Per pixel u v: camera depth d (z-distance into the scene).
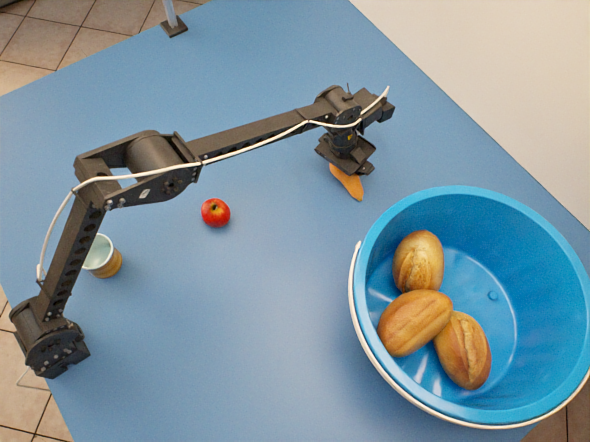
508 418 0.675
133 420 0.895
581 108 0.942
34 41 2.318
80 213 0.636
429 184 1.136
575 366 0.710
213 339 0.964
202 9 1.364
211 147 0.710
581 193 1.056
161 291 1.004
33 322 0.786
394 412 0.915
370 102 0.949
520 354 0.886
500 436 0.903
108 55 1.279
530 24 0.938
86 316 0.977
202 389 0.923
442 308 0.810
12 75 2.223
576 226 1.100
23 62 2.259
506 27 0.988
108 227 1.063
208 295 1.003
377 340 0.717
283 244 1.058
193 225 1.072
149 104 1.213
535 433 1.625
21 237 1.047
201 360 0.946
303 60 1.292
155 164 0.637
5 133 1.162
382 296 0.947
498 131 1.169
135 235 1.057
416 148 1.180
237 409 0.909
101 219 0.661
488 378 0.885
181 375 0.933
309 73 1.273
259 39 1.321
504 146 1.180
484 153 1.179
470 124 1.216
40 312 0.771
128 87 1.235
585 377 0.708
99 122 1.185
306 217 1.089
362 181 1.134
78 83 1.235
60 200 1.089
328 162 1.154
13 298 0.988
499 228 0.880
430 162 1.163
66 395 0.911
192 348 0.956
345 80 1.267
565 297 0.800
